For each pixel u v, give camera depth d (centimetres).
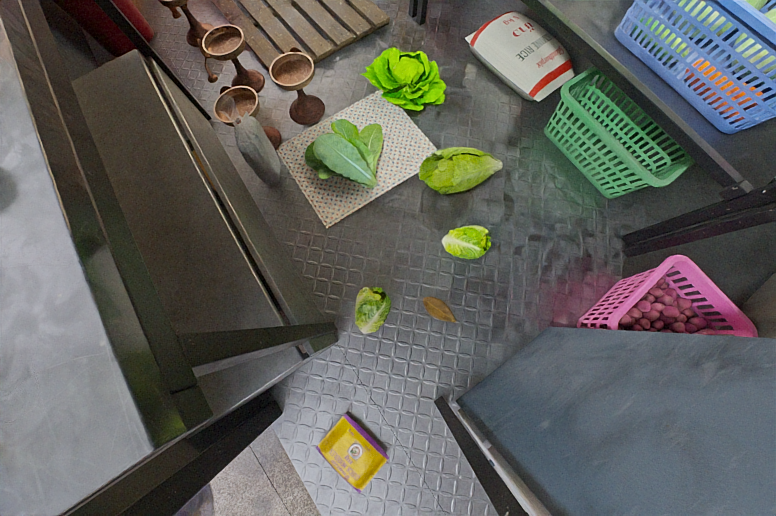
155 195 47.1
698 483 19.0
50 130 15.2
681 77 48.2
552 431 33.2
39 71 17.3
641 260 67.4
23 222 12.8
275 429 58.3
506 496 25.6
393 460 56.8
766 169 43.8
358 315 58.0
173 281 43.3
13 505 9.8
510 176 73.3
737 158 44.3
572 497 24.1
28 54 17.2
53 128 15.6
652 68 48.7
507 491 26.1
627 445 25.2
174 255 44.4
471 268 67.1
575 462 27.2
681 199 71.7
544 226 69.7
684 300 55.0
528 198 71.7
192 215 46.1
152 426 10.9
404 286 66.0
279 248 65.1
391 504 54.7
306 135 76.0
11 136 14.1
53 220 12.8
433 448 57.3
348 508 54.5
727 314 51.0
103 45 80.1
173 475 29.9
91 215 14.6
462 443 38.4
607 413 30.2
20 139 14.1
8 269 12.2
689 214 52.4
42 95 16.3
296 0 86.6
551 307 64.6
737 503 16.6
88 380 11.0
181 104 58.0
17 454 10.3
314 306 62.1
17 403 10.8
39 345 11.4
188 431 12.4
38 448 10.3
